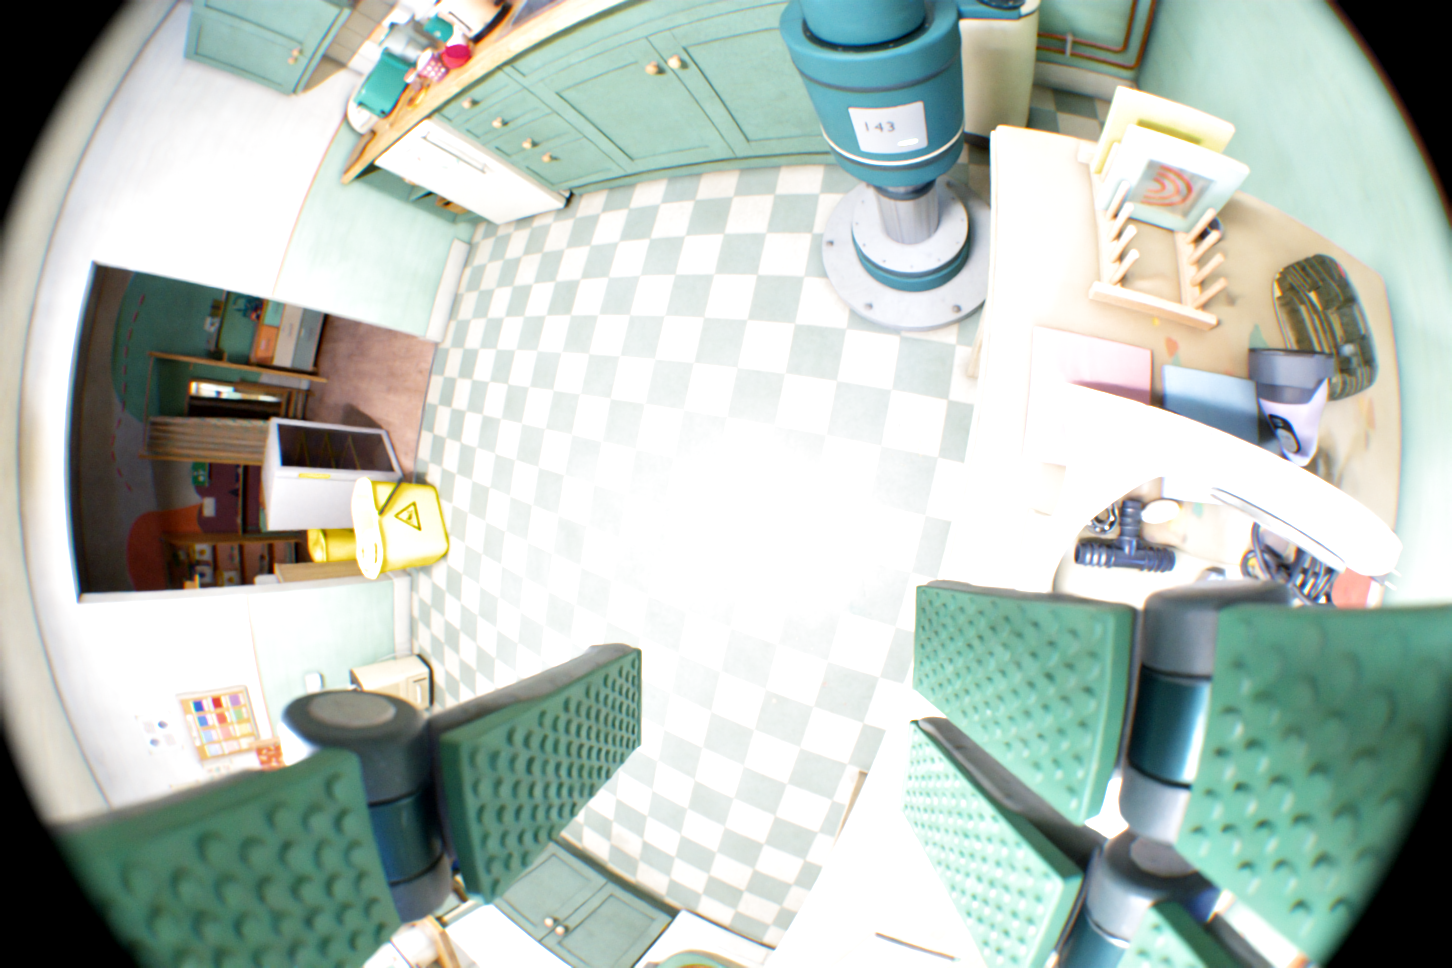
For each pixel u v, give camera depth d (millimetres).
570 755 63
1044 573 289
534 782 52
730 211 1457
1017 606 54
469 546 2007
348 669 1909
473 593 1992
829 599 1275
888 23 377
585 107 1080
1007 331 345
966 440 1129
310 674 1664
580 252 1760
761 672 1353
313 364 3697
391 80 1027
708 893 1399
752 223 1419
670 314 1541
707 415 1463
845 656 1246
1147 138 176
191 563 2506
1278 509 116
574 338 1737
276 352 3009
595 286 1706
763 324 1391
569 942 1098
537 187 1609
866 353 1252
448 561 2097
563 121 1146
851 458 1264
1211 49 266
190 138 539
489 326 2012
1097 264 303
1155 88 595
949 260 1010
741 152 1250
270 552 3502
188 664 976
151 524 2022
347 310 1646
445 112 1044
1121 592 292
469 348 2080
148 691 713
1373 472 129
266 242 1136
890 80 465
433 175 1444
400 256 1819
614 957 1081
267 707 1388
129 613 689
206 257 881
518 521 1841
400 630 2241
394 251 1777
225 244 947
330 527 2067
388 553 1748
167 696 817
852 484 1261
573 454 1708
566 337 1758
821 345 1310
